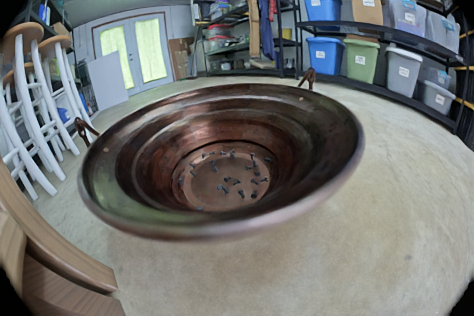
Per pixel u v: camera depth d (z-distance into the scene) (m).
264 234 0.194
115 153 0.180
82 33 1.236
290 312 0.096
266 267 0.152
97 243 0.159
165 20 2.485
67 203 0.224
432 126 0.466
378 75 1.176
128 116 0.250
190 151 0.343
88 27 1.266
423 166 0.225
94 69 1.507
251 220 0.054
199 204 0.247
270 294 0.121
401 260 0.092
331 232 0.177
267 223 0.052
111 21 1.602
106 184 0.116
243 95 0.370
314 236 0.178
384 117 0.552
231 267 0.156
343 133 0.153
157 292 0.117
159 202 0.146
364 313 0.060
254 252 0.172
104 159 0.155
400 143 0.341
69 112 1.039
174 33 2.844
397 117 0.563
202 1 1.890
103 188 0.107
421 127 0.449
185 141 0.341
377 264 0.109
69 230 0.159
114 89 1.886
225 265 0.158
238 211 0.096
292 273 0.140
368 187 0.229
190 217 0.093
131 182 0.162
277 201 0.098
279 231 0.195
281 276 0.139
